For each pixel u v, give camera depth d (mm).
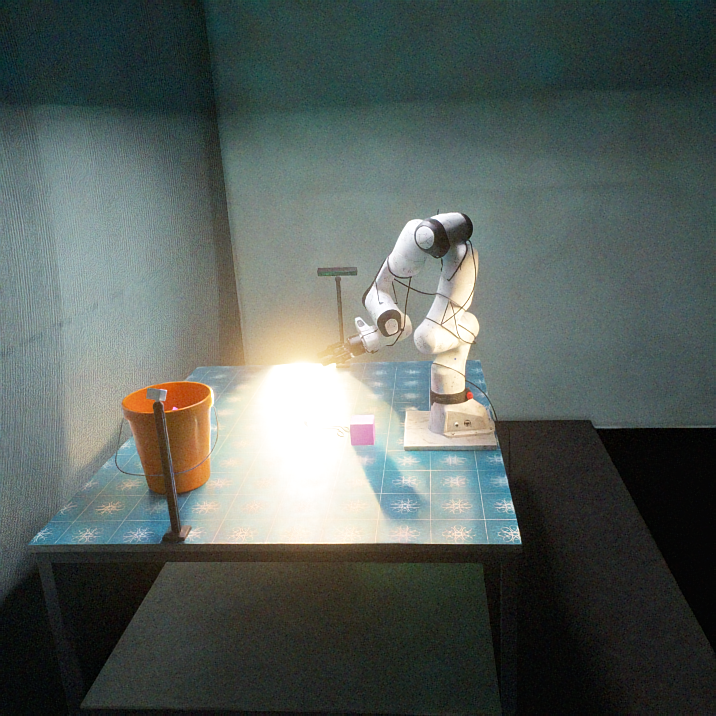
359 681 2081
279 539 1846
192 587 2558
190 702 2045
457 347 2317
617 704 2252
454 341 2272
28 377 2121
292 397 2828
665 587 2782
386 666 2131
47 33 2282
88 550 1887
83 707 2066
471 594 2429
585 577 2863
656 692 2291
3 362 2004
